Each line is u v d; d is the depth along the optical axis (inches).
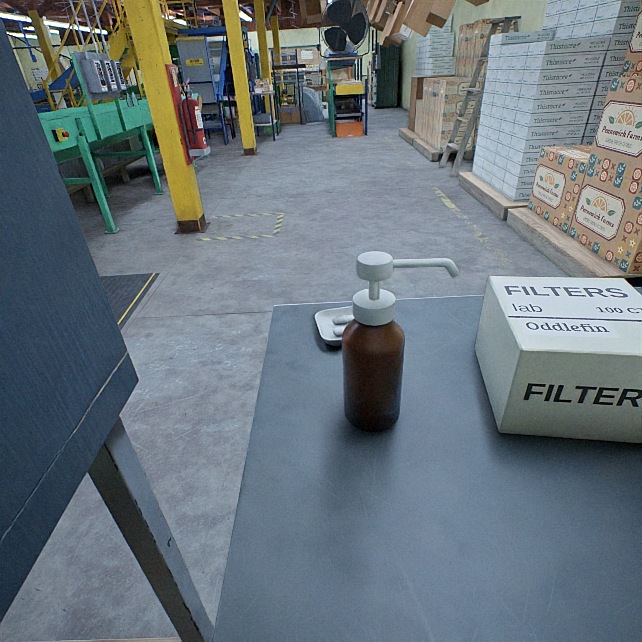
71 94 316.56
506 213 129.61
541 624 8.43
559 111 117.00
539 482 11.22
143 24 107.66
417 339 17.31
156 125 120.70
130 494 19.30
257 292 97.77
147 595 41.74
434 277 99.45
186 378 71.39
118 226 148.03
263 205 161.03
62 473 13.36
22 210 12.15
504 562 9.50
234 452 56.88
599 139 90.98
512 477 11.40
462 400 14.07
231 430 60.42
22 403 11.79
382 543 10.03
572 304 12.73
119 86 140.48
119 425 18.51
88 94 127.56
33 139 12.76
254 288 99.67
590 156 94.29
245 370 72.41
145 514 20.59
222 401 65.87
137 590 42.20
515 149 127.96
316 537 10.24
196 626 27.02
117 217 157.86
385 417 12.62
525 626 8.41
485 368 14.62
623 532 9.94
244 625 8.70
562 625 8.39
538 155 123.45
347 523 10.51
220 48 317.73
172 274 109.39
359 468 11.93
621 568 9.25
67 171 163.79
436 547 9.87
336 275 103.38
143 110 170.65
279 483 11.64
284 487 11.52
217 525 47.81
